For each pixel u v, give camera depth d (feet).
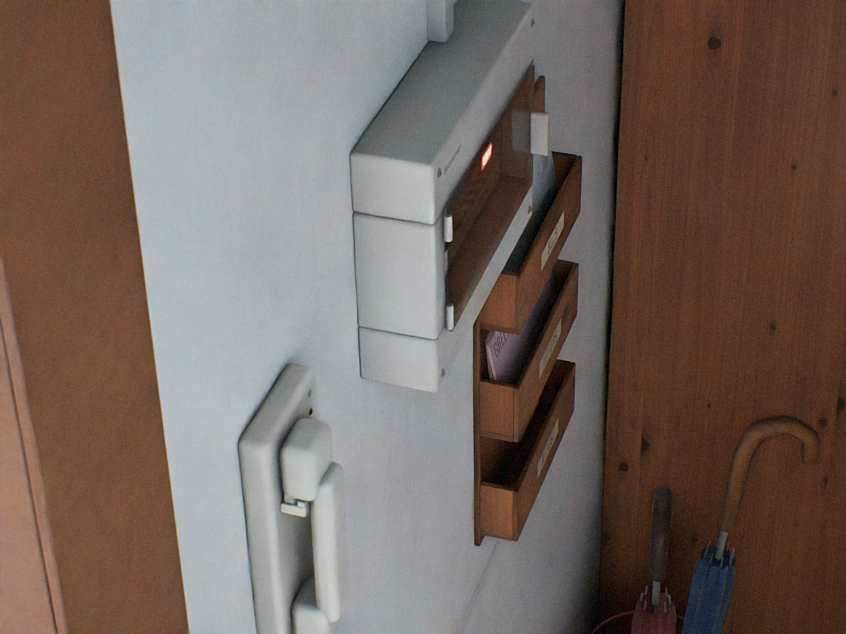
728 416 9.068
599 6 7.819
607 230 8.798
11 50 2.898
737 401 9.002
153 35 3.879
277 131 4.626
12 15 2.883
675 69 8.129
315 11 4.732
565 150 7.676
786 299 8.598
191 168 4.174
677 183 8.440
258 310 4.710
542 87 7.000
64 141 3.111
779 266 8.512
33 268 3.084
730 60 8.024
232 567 4.846
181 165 4.121
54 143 3.079
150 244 4.038
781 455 9.097
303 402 4.883
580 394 8.855
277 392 4.854
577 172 7.127
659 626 8.602
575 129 7.785
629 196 8.558
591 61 7.854
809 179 8.220
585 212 8.258
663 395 9.121
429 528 6.652
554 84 7.298
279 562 4.924
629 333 8.981
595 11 7.764
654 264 8.719
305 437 4.751
